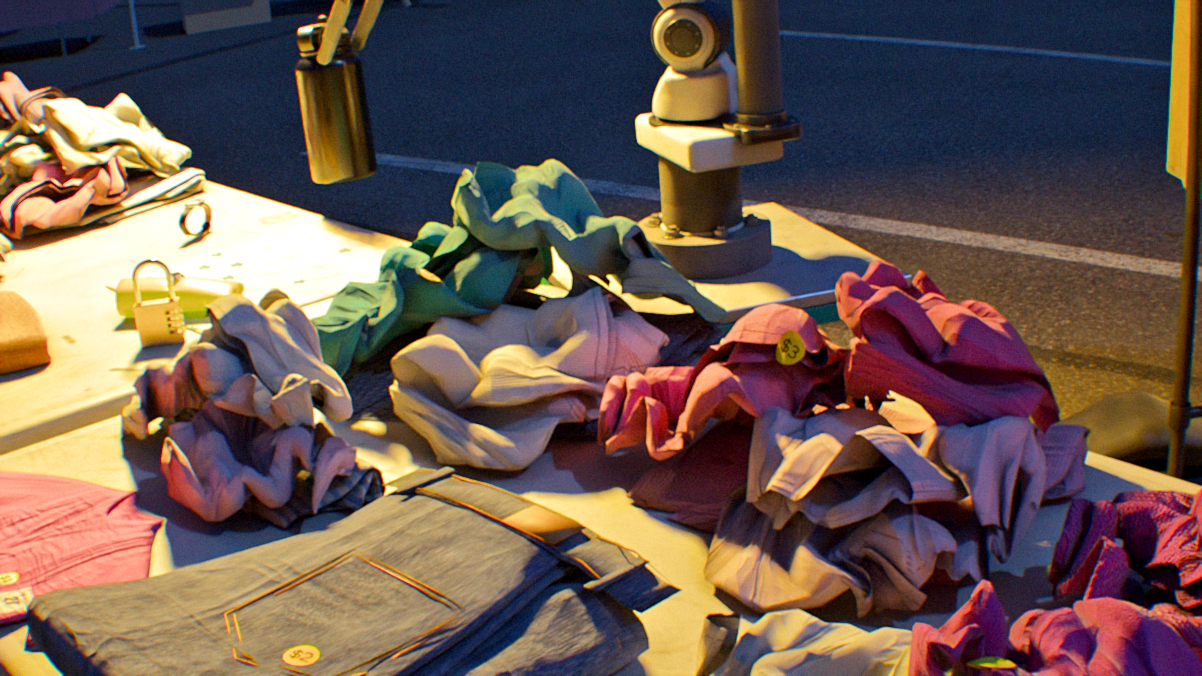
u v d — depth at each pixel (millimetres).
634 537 1051
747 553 980
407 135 5376
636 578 900
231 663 820
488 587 888
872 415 1023
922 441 978
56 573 1041
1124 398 2386
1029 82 5545
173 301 1510
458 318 1309
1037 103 5170
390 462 1204
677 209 1773
